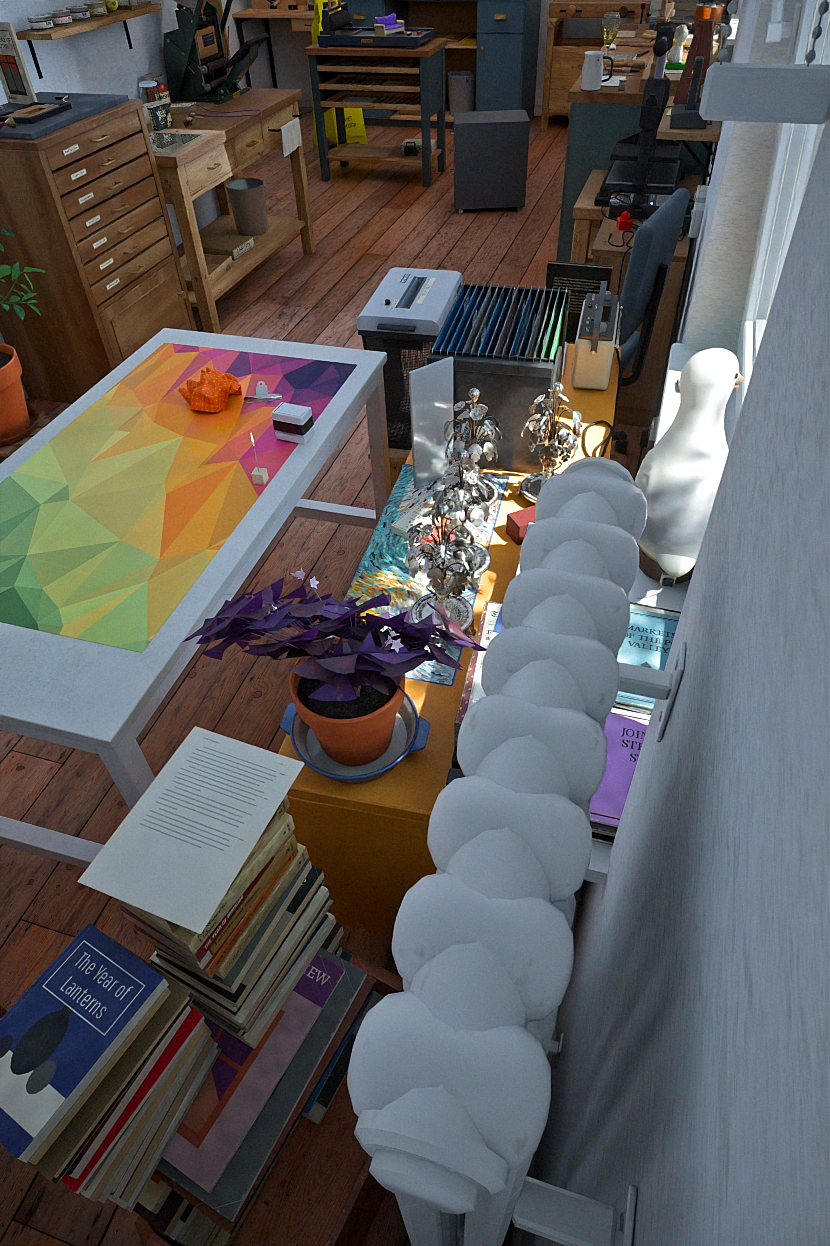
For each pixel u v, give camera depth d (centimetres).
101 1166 80.1
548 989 26.1
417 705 131.4
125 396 186.3
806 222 38.2
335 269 435.0
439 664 137.8
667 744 54.0
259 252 406.5
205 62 378.0
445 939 26.7
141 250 317.7
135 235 312.5
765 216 146.2
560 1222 33.6
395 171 567.2
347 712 113.3
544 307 190.4
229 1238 109.0
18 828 161.3
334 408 179.5
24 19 302.5
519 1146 23.1
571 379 204.8
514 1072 23.7
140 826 81.5
